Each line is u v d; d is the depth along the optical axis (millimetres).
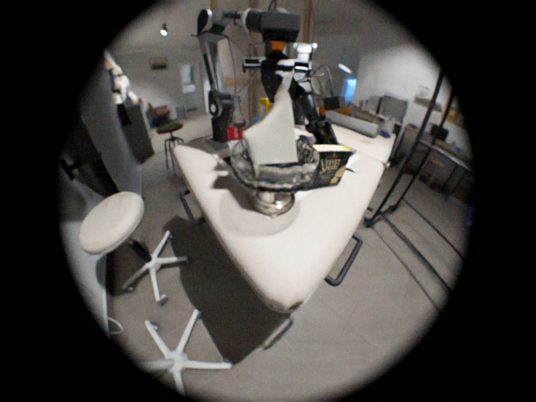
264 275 179
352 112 1087
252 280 185
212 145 494
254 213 260
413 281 668
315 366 421
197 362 371
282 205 260
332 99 310
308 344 505
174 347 443
